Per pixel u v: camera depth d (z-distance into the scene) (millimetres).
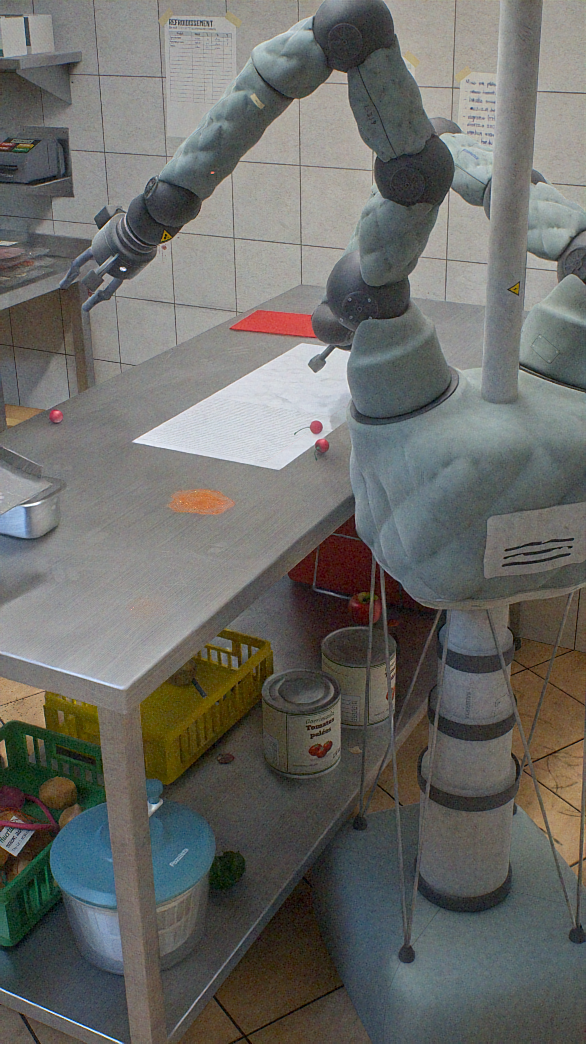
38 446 2173
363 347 1697
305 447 2148
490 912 2111
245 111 1568
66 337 3643
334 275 1683
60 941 1991
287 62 1514
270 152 3099
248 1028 2117
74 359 3661
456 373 1783
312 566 3053
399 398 1718
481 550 1700
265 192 3149
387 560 1804
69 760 2325
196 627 1589
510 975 1988
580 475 1706
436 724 1846
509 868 2170
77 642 1556
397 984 1987
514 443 1670
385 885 2177
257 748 2467
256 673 2586
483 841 2057
